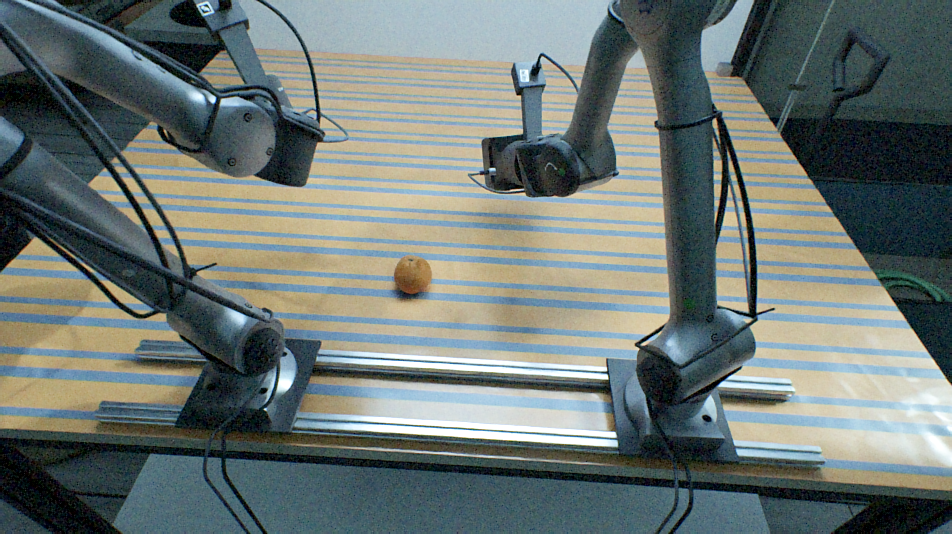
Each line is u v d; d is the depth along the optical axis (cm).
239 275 81.2
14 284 78.6
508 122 116.7
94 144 32.1
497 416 65.3
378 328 74.6
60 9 31.9
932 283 162.0
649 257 86.7
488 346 72.9
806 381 70.3
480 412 65.6
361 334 73.7
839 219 162.3
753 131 116.6
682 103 44.8
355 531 106.7
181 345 69.1
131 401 65.5
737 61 132.9
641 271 84.3
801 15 151.1
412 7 130.9
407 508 110.1
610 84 53.2
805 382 70.2
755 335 75.6
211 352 55.0
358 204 94.5
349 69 133.2
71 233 35.8
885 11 149.4
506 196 97.4
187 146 45.2
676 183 48.0
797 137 177.4
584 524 108.8
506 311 77.5
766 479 61.4
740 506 112.4
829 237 91.5
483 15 131.3
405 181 99.9
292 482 113.3
